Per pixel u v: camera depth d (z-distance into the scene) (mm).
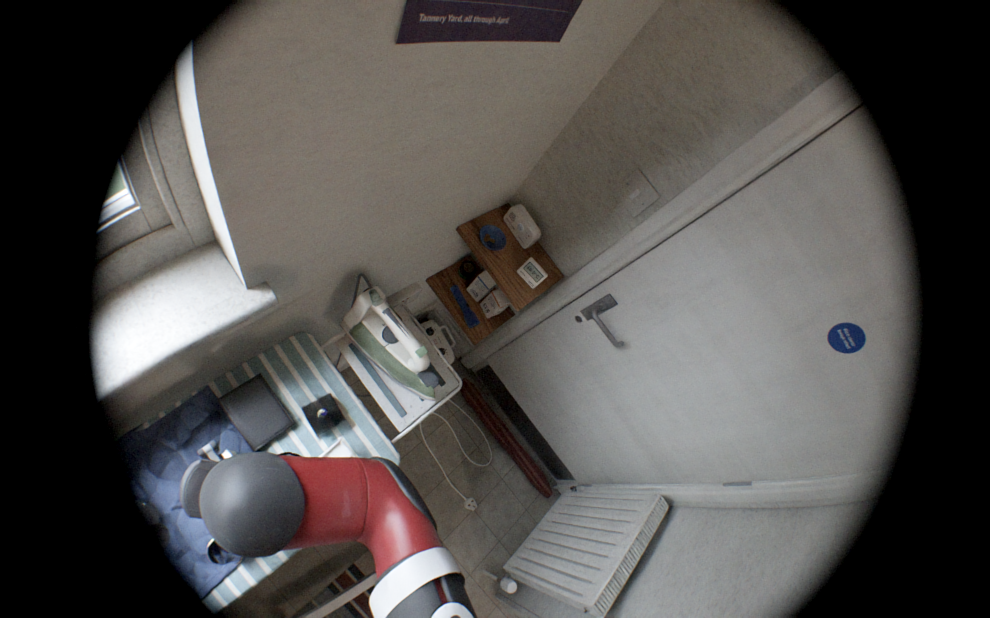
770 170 636
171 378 619
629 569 1066
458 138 615
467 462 1720
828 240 620
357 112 409
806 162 587
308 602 1226
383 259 871
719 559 974
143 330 474
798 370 775
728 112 635
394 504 345
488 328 1320
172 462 575
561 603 1236
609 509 1343
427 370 796
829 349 706
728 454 1029
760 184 660
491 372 1762
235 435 645
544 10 441
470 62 458
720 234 761
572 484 1775
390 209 678
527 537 1542
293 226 517
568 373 1360
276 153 377
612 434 1362
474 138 651
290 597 1205
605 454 1457
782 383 817
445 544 1538
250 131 328
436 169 661
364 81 374
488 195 967
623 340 1099
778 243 688
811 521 856
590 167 893
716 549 1014
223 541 257
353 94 380
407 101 449
